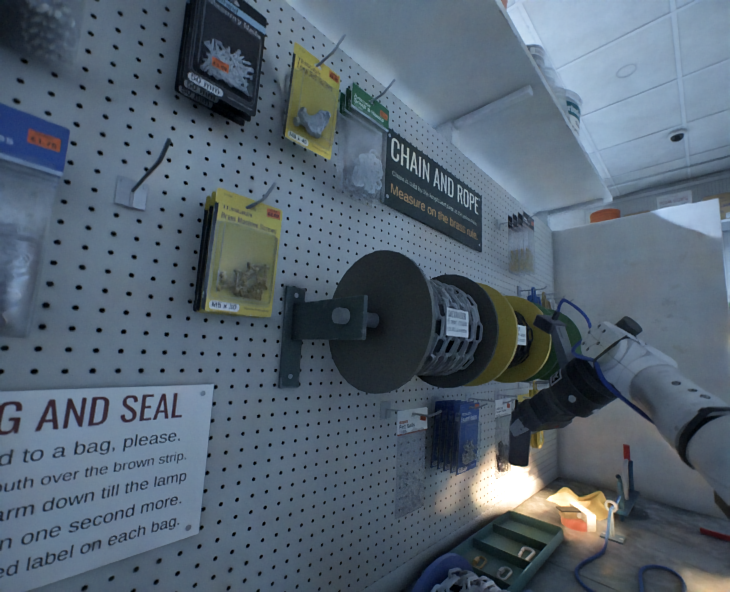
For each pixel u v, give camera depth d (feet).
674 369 1.462
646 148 10.216
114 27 1.547
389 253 1.888
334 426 2.285
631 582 2.853
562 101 3.787
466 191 3.734
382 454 2.593
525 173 4.697
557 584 2.778
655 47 6.997
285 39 2.199
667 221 4.892
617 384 1.582
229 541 1.755
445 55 2.906
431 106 3.509
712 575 3.005
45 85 1.370
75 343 1.379
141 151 1.585
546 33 6.761
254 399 1.900
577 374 1.886
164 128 1.661
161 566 1.540
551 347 3.120
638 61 7.322
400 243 2.906
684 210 4.783
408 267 1.785
